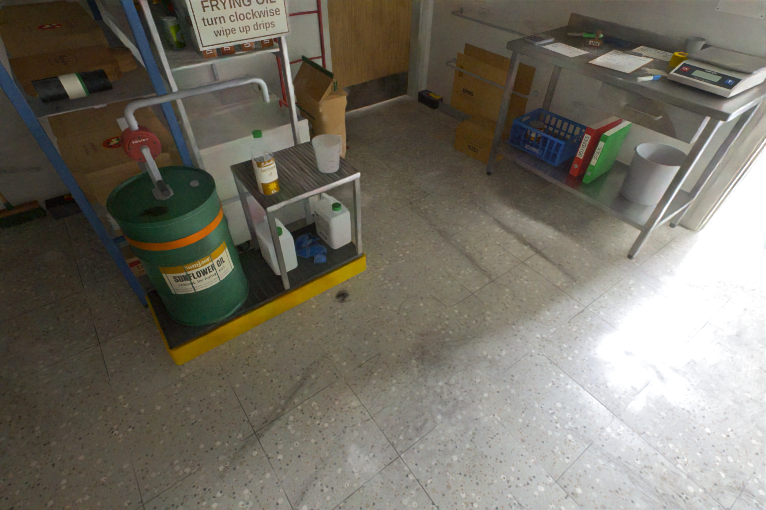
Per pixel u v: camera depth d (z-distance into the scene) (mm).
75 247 2360
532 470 1515
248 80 1472
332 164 1859
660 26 2263
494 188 2857
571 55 2200
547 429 1626
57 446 1560
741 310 2085
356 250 2156
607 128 2404
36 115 1374
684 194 2419
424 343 1911
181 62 1598
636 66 2074
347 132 3437
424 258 2331
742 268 2306
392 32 3518
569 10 2610
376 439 1588
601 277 2240
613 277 2241
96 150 1720
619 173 2580
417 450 1560
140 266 1983
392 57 3663
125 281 2174
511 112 3237
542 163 2660
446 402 1701
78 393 1714
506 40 3056
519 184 2897
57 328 1951
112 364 1813
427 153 3199
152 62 1466
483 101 3392
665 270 2286
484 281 2206
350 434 1600
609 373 1812
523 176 2974
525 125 2675
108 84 1494
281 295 2099
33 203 2496
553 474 1507
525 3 2824
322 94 2652
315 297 2108
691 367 1842
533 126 2745
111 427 1613
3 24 1795
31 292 2111
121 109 2010
